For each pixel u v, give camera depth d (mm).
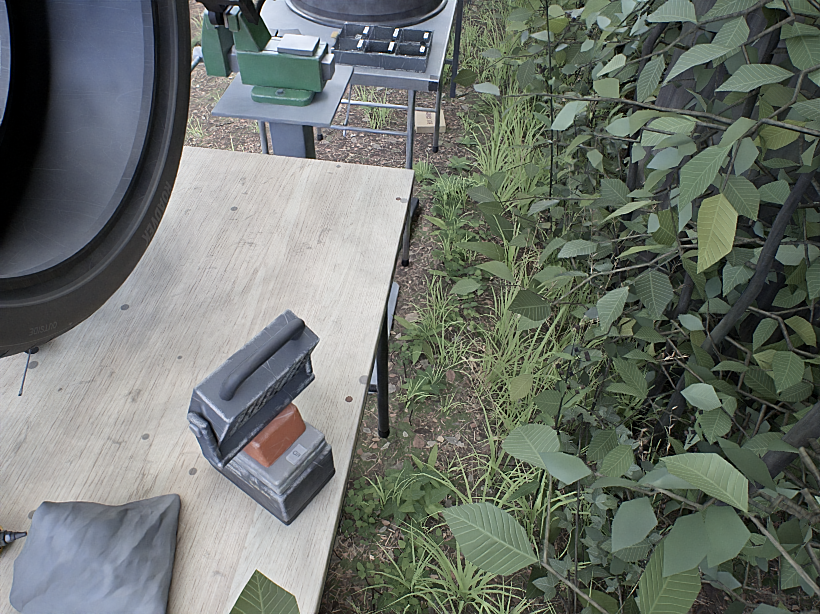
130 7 834
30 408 746
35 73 865
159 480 688
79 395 761
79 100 870
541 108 2564
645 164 1481
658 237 1134
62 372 783
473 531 494
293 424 618
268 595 428
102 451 710
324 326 848
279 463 612
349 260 939
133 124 864
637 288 994
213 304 870
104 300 696
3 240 799
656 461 1563
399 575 1389
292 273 917
